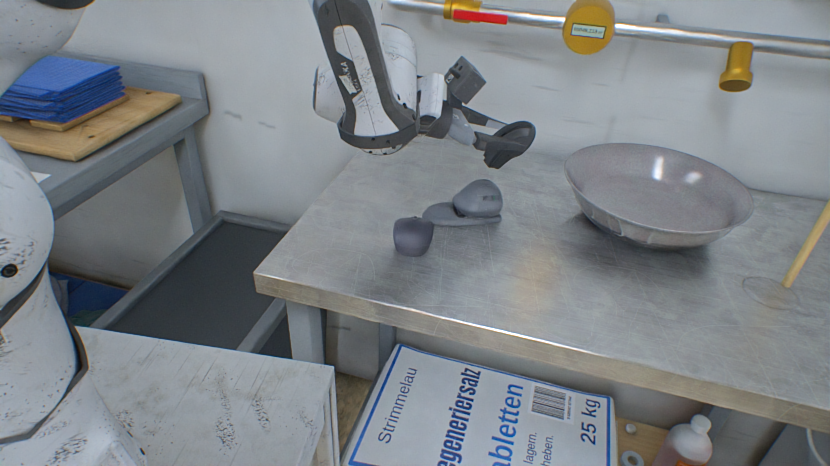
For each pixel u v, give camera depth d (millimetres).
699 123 1051
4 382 367
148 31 1289
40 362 386
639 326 746
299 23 1171
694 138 1068
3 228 265
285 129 1329
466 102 844
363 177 1047
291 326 893
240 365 639
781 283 833
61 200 991
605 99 1076
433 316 748
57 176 999
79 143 1051
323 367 642
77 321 1547
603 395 1384
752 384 672
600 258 868
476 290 792
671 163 1022
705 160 994
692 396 695
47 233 295
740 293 813
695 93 1024
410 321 766
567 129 1130
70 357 422
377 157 1116
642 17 980
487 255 862
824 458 1137
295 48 1205
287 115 1305
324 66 790
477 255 861
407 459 1211
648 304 784
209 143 1420
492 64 1101
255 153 1395
